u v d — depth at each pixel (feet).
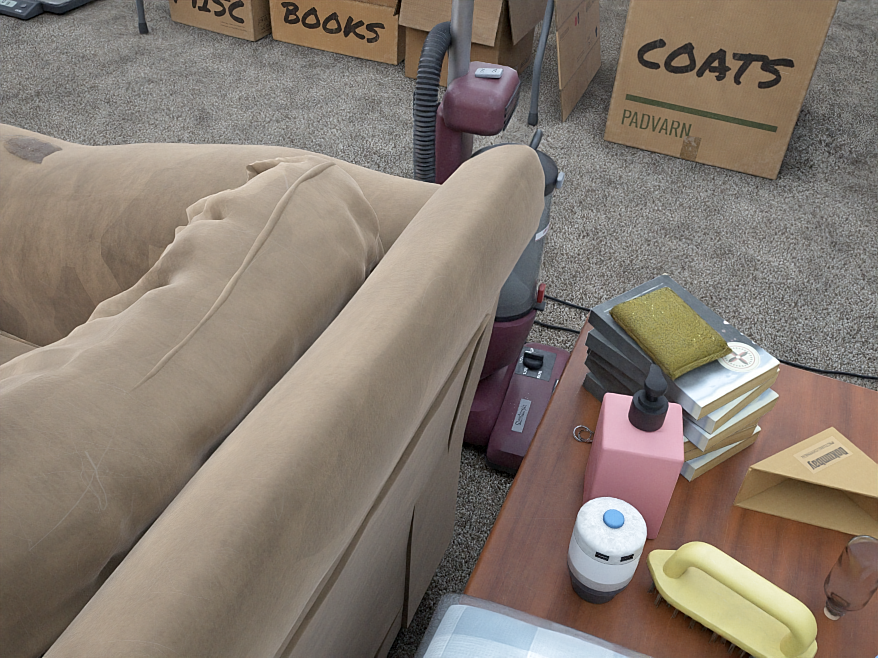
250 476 1.686
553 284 6.771
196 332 2.024
